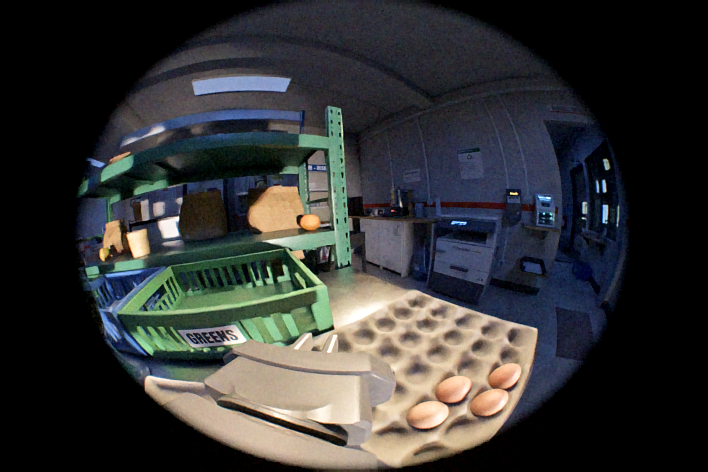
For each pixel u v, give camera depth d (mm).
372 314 258
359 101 1625
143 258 184
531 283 876
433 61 595
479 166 1269
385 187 2590
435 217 1618
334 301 355
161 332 67
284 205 655
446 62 548
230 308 140
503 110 711
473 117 1064
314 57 577
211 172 577
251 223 573
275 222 627
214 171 586
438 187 1795
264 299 171
